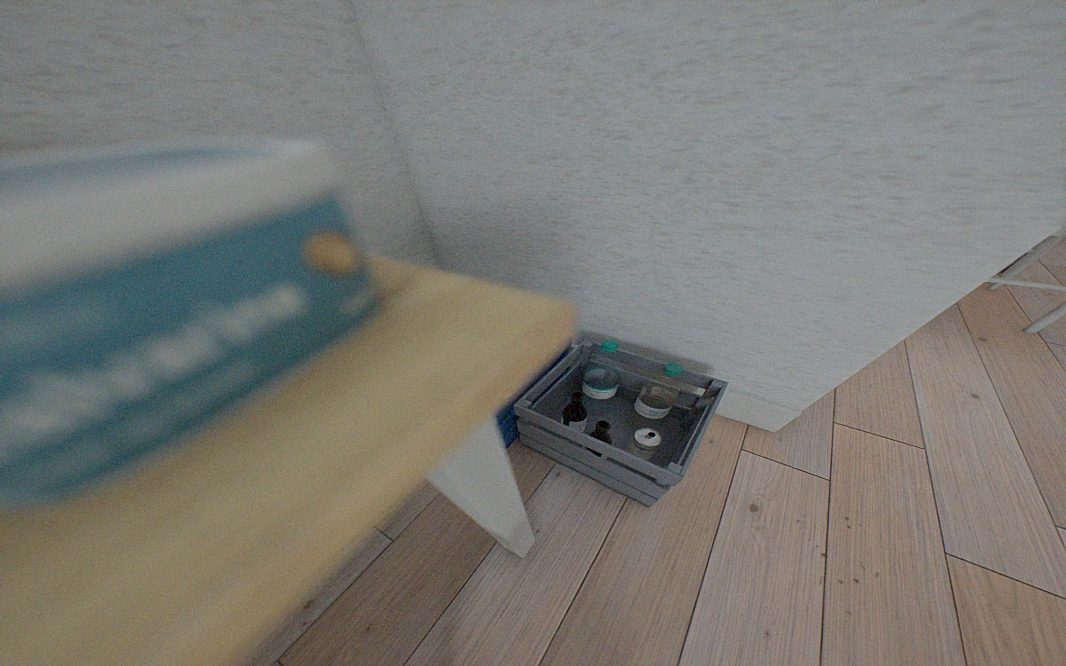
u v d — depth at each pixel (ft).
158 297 0.195
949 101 1.126
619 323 2.708
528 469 2.578
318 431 0.259
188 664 0.172
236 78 1.624
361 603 1.944
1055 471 2.378
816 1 1.104
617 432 2.778
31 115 1.249
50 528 0.208
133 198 0.169
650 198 1.843
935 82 1.111
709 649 1.721
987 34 1.002
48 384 0.172
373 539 2.222
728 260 1.893
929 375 3.167
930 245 1.426
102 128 1.386
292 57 1.750
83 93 1.314
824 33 1.145
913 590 1.876
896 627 1.755
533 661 1.715
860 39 1.118
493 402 0.332
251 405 0.278
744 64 1.290
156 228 0.180
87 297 0.171
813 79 1.234
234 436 0.258
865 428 2.734
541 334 0.355
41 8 1.172
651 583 1.958
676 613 1.842
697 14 1.252
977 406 2.857
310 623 1.881
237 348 0.247
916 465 2.461
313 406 0.280
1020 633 1.715
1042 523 2.116
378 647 1.786
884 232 1.467
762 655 1.694
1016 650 1.667
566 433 2.051
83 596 0.178
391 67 1.999
